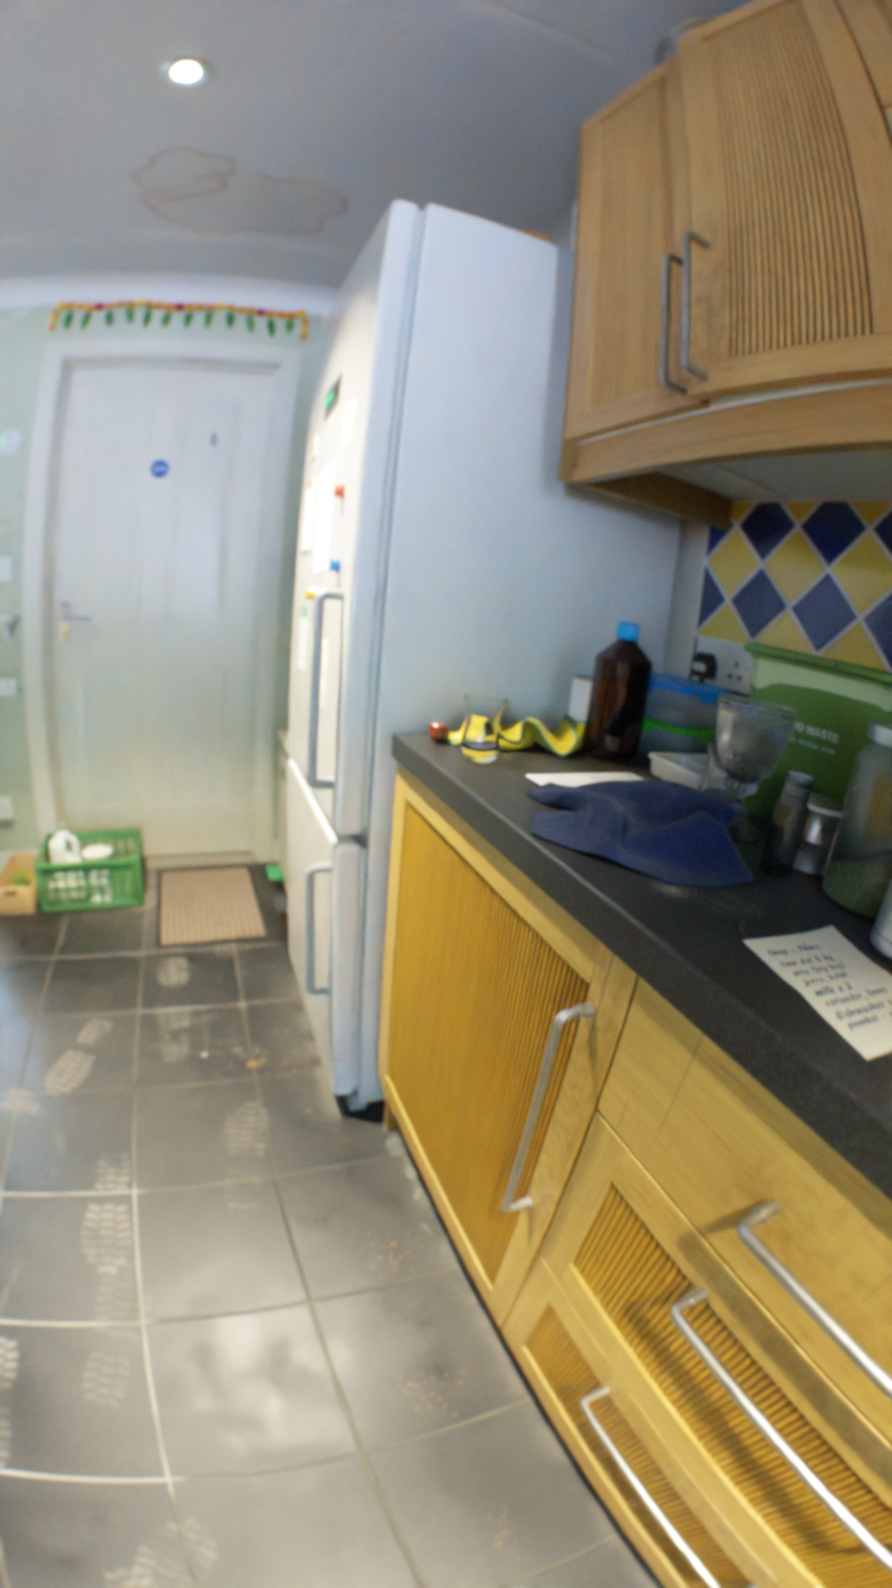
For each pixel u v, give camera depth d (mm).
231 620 2205
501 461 896
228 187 1022
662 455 646
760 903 458
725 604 1011
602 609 1060
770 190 357
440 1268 893
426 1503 448
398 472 846
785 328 418
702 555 1058
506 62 566
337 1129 1209
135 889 1976
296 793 1417
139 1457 435
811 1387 213
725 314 471
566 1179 518
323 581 1067
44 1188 882
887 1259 202
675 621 1151
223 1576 270
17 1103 1068
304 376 1886
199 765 2348
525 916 592
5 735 1909
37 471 1633
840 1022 300
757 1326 273
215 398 1875
